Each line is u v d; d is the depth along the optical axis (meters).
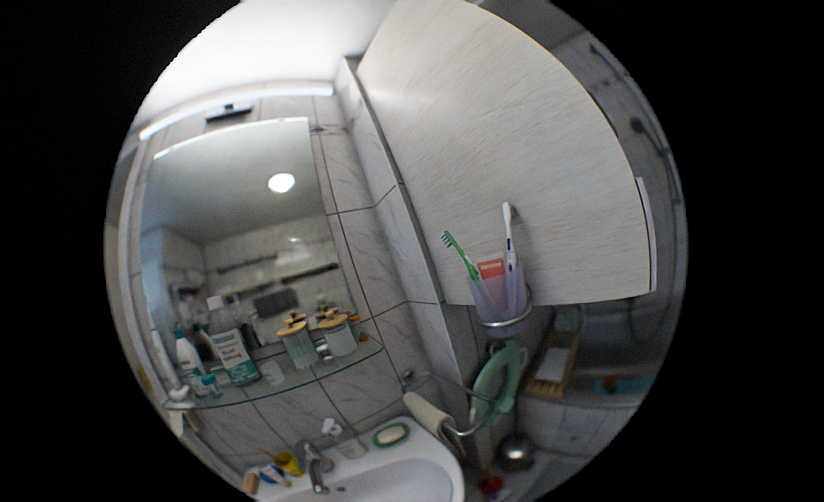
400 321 0.477
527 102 0.137
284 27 0.190
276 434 0.219
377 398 0.385
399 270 0.490
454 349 0.378
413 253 0.414
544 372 0.453
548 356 0.518
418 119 0.303
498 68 0.139
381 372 0.413
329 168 0.468
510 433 0.461
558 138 0.127
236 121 0.328
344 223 0.460
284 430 0.236
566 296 0.164
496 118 0.184
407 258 0.441
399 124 0.352
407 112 0.319
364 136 0.459
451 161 0.278
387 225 0.481
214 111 0.260
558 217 0.161
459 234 0.311
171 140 0.186
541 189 0.171
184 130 0.215
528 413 0.429
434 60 0.209
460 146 0.252
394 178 0.395
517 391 0.491
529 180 0.181
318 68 0.446
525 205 0.196
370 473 0.187
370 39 0.373
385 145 0.407
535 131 0.148
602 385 0.323
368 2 0.190
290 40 0.259
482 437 0.366
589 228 0.127
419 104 0.285
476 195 0.259
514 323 0.163
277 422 0.237
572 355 0.454
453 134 0.254
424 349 0.490
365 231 0.485
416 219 0.400
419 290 0.433
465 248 0.308
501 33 0.096
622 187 0.078
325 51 0.374
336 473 0.172
